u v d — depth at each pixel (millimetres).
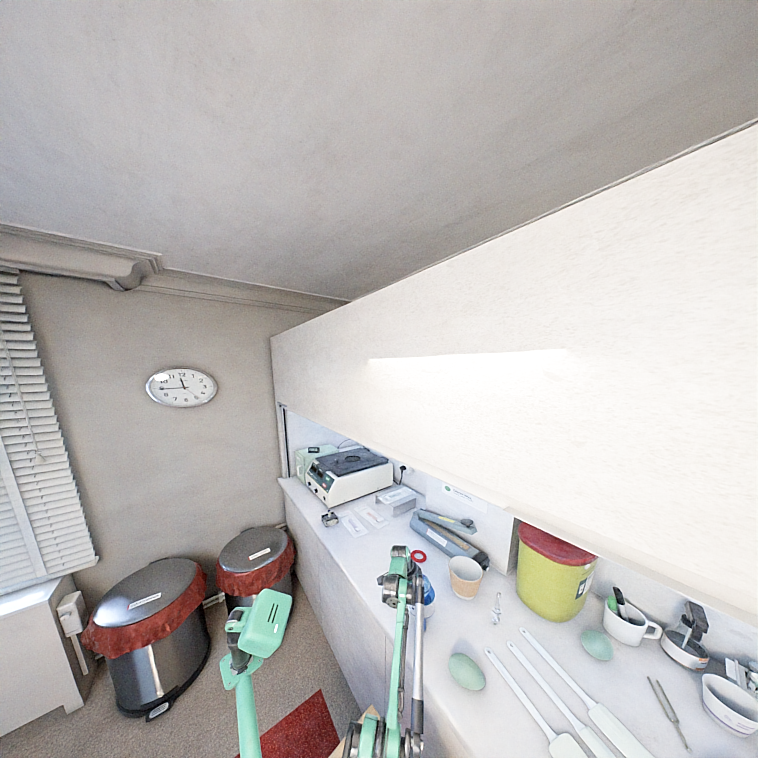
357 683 965
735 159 189
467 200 643
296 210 681
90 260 868
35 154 501
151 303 1116
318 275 1157
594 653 585
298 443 1593
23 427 920
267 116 427
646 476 249
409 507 1224
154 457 1213
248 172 549
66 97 396
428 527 1011
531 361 322
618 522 271
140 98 398
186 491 1315
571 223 272
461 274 388
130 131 453
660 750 453
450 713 503
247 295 1307
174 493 1285
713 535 219
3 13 303
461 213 697
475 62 353
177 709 1047
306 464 1475
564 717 497
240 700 399
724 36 326
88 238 823
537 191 611
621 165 533
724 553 216
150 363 1147
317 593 1267
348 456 1491
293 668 1189
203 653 1201
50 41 329
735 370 200
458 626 672
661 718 495
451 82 377
